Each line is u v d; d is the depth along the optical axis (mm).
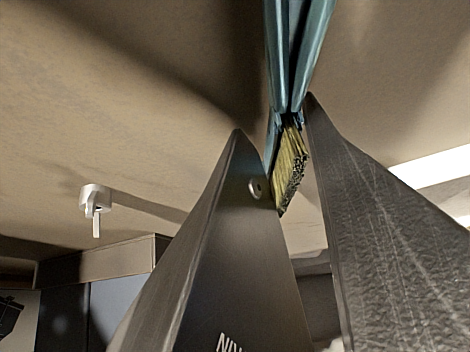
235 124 99
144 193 143
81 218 167
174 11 58
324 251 775
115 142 100
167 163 118
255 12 61
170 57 70
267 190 93
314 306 727
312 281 753
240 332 60
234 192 76
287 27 51
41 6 53
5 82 68
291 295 83
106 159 110
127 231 199
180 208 168
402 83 87
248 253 72
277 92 63
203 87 81
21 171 110
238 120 97
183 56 70
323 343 693
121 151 106
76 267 235
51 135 91
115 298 211
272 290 76
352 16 63
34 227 174
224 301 59
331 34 68
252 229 78
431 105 99
